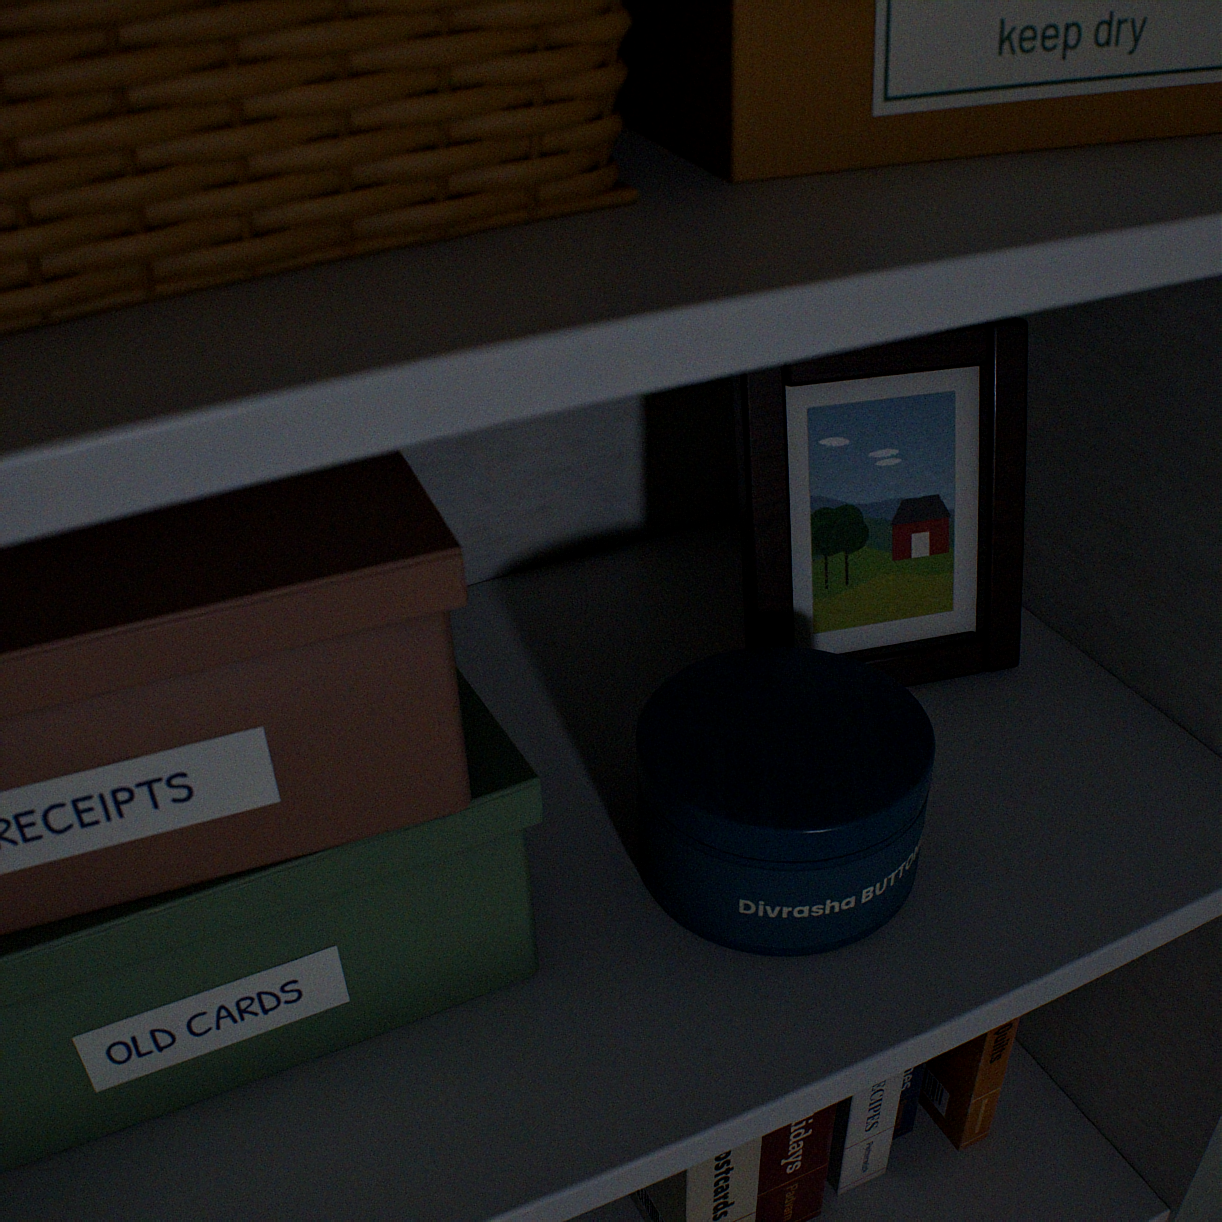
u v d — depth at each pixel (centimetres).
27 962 42.0
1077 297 35.3
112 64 28.2
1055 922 56.1
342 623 40.7
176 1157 47.4
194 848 43.3
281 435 27.5
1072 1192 78.6
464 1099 49.6
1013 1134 82.5
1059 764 64.9
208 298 32.1
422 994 52.1
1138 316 62.5
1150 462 64.4
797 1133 71.7
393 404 28.2
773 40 36.8
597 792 64.5
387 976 50.6
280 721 42.1
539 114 33.9
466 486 77.2
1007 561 68.6
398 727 44.1
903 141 40.0
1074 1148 81.3
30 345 30.0
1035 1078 86.1
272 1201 45.8
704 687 58.8
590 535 82.8
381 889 48.3
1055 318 67.9
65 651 37.5
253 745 42.1
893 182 38.8
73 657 37.7
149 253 30.9
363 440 28.3
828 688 58.4
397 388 28.1
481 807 48.0
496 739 50.6
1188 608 64.6
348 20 30.3
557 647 74.8
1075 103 41.5
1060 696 69.5
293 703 42.0
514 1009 53.3
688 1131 48.1
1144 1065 76.6
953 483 67.7
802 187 38.4
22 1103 45.3
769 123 38.1
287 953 47.7
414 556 40.6
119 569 40.5
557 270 32.7
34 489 25.6
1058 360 68.6
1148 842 60.0
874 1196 79.3
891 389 65.2
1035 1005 54.3
